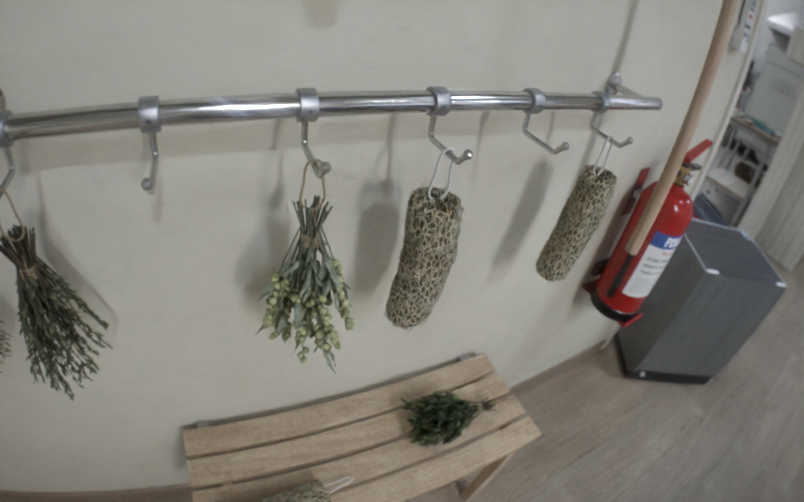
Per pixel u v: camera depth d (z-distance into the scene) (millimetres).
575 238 621
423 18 501
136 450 723
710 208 1577
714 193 3080
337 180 574
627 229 927
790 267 2086
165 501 851
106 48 372
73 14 340
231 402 743
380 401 836
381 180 604
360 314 743
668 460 1051
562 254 637
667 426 1180
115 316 536
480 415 821
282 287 452
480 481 905
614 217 971
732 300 1102
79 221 447
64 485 709
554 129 702
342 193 588
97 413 621
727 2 434
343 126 535
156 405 668
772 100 2528
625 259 918
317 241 427
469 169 664
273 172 528
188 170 479
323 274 434
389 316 551
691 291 1133
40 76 352
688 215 806
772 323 1646
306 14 444
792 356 1412
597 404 1295
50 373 325
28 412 554
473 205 712
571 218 619
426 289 508
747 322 1125
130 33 376
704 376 1299
